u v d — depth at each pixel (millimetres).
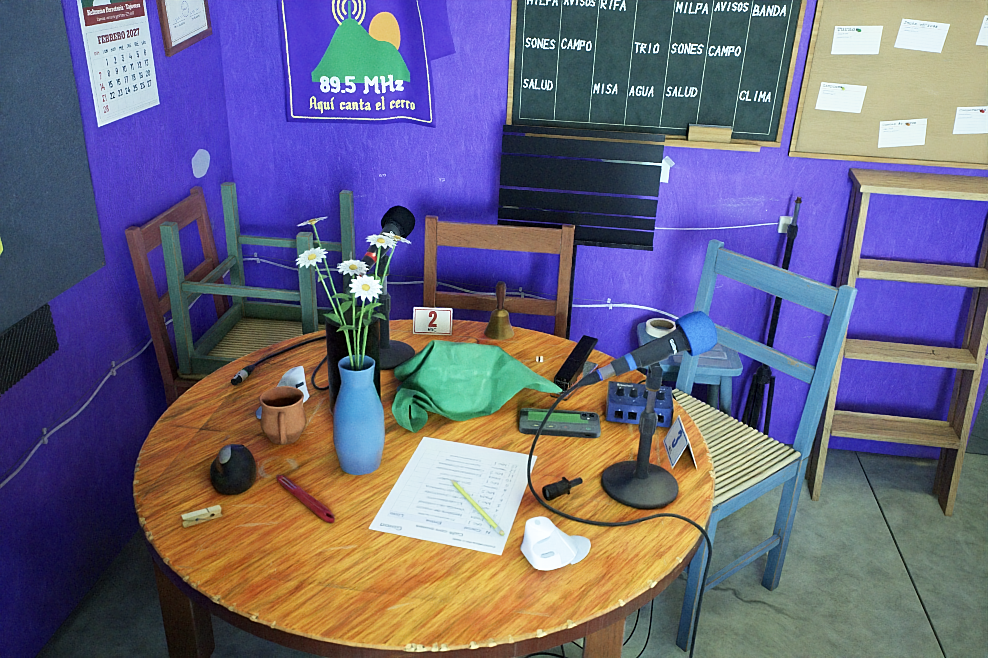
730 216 2684
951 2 2328
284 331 2618
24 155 1797
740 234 2704
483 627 1165
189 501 1394
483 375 1692
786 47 2438
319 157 2805
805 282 2056
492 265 2876
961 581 2384
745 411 2827
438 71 2628
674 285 2810
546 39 2527
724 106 2532
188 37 2464
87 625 2133
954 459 2617
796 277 2072
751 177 2623
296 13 2533
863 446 2957
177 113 2467
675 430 1568
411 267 2925
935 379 2813
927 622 2237
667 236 2742
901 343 2614
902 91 2442
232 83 2742
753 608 2262
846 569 2413
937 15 2346
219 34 2681
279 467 1488
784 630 2195
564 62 2547
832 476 2826
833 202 2618
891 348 2586
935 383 2819
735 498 1993
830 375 2058
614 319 2894
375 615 1179
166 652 2064
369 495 1424
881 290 2712
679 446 1527
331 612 1181
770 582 2313
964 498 2739
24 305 1842
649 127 2591
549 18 2501
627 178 2435
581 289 2865
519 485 1461
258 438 1568
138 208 2307
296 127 2773
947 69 2400
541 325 2944
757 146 2514
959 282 2475
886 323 2756
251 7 2630
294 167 2833
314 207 2884
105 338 2208
